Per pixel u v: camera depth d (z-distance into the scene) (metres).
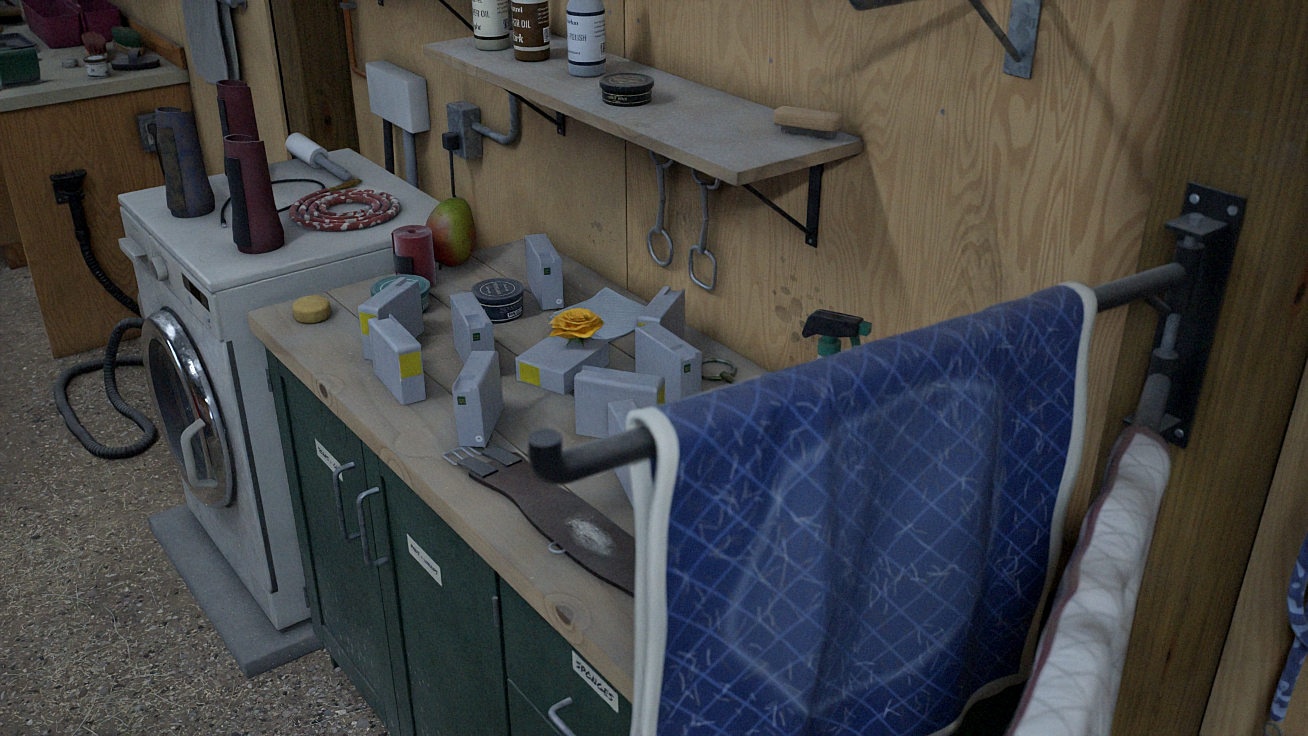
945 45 1.544
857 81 1.684
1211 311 1.214
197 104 3.833
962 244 1.616
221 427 2.480
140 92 3.762
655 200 2.162
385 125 2.914
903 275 1.720
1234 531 1.351
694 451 0.914
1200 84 1.159
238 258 2.364
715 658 1.041
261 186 2.338
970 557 1.145
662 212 2.121
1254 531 1.389
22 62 3.614
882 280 1.757
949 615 1.167
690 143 1.689
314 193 2.640
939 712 1.222
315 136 3.122
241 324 2.330
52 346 3.897
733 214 1.993
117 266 3.924
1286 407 1.305
